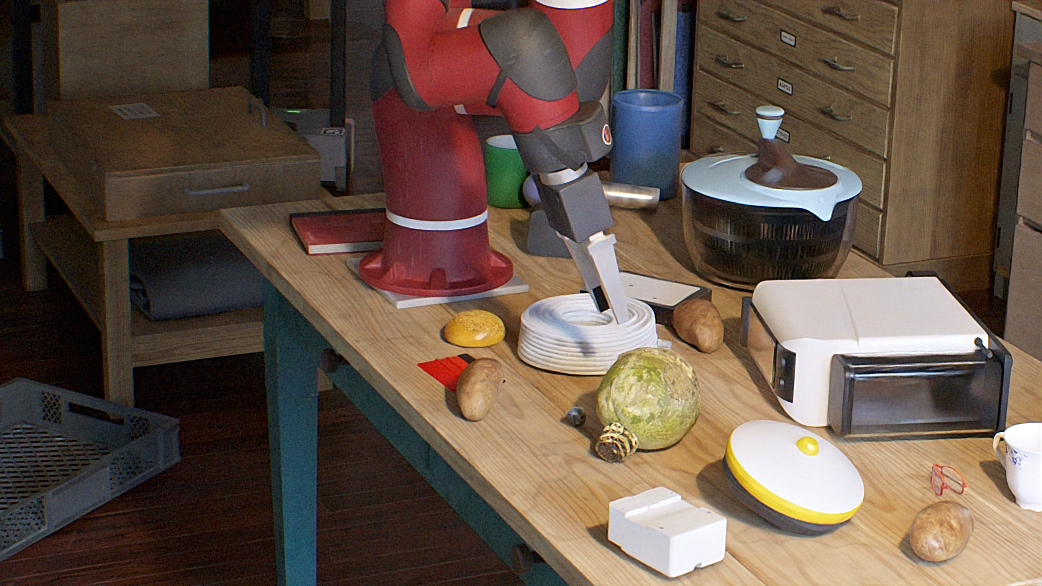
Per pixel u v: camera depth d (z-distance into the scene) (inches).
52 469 166.08
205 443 173.22
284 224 130.32
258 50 213.57
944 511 93.73
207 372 186.91
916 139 211.21
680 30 249.33
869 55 211.41
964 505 99.72
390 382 108.85
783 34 224.62
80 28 191.13
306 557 137.42
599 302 106.23
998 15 211.41
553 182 101.58
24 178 198.62
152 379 184.60
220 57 287.82
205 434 174.83
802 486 94.55
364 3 322.07
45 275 202.47
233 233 130.01
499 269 122.75
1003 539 96.66
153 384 183.58
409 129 116.75
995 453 101.15
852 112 215.19
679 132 138.91
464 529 162.39
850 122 215.71
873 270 129.37
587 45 112.67
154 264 182.79
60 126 185.44
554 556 93.56
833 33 217.53
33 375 183.48
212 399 181.61
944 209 215.41
